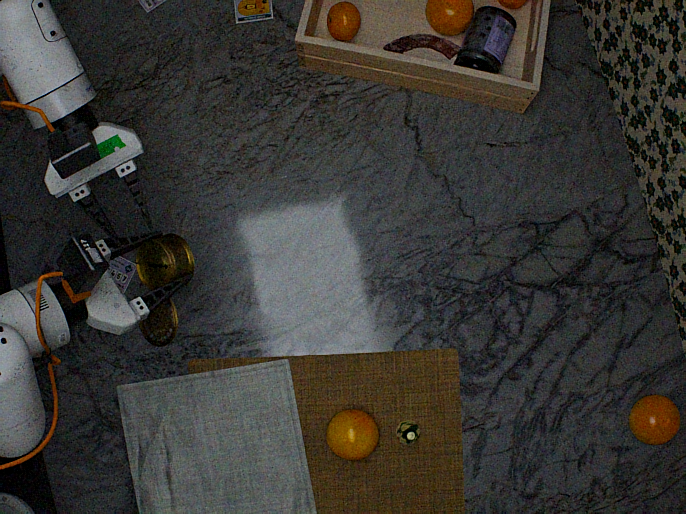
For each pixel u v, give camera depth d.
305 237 1.032
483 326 1.010
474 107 1.058
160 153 1.053
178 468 0.983
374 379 0.999
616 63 1.005
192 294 1.021
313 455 0.985
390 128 1.054
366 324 1.012
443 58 1.062
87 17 1.090
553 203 1.035
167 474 0.982
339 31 1.019
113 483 0.982
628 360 0.999
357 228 1.033
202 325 1.015
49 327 0.613
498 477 0.978
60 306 0.621
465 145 1.049
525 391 0.995
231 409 0.994
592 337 1.005
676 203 0.930
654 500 0.967
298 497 0.975
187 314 1.017
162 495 0.978
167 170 1.049
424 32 1.069
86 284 0.602
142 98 1.067
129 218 1.039
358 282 1.021
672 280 0.995
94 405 0.999
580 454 0.980
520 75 1.057
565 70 1.066
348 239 1.030
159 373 1.005
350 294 1.019
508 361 1.002
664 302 1.011
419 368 1.001
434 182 1.041
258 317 1.016
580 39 1.074
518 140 1.050
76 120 0.627
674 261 0.975
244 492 0.976
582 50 1.071
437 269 1.023
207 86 1.068
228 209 1.039
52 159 0.564
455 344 1.007
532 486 0.975
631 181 1.039
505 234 1.029
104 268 0.600
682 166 0.888
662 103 0.898
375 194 1.040
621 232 1.028
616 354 1.001
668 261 0.995
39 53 0.578
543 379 0.998
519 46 1.064
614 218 1.031
